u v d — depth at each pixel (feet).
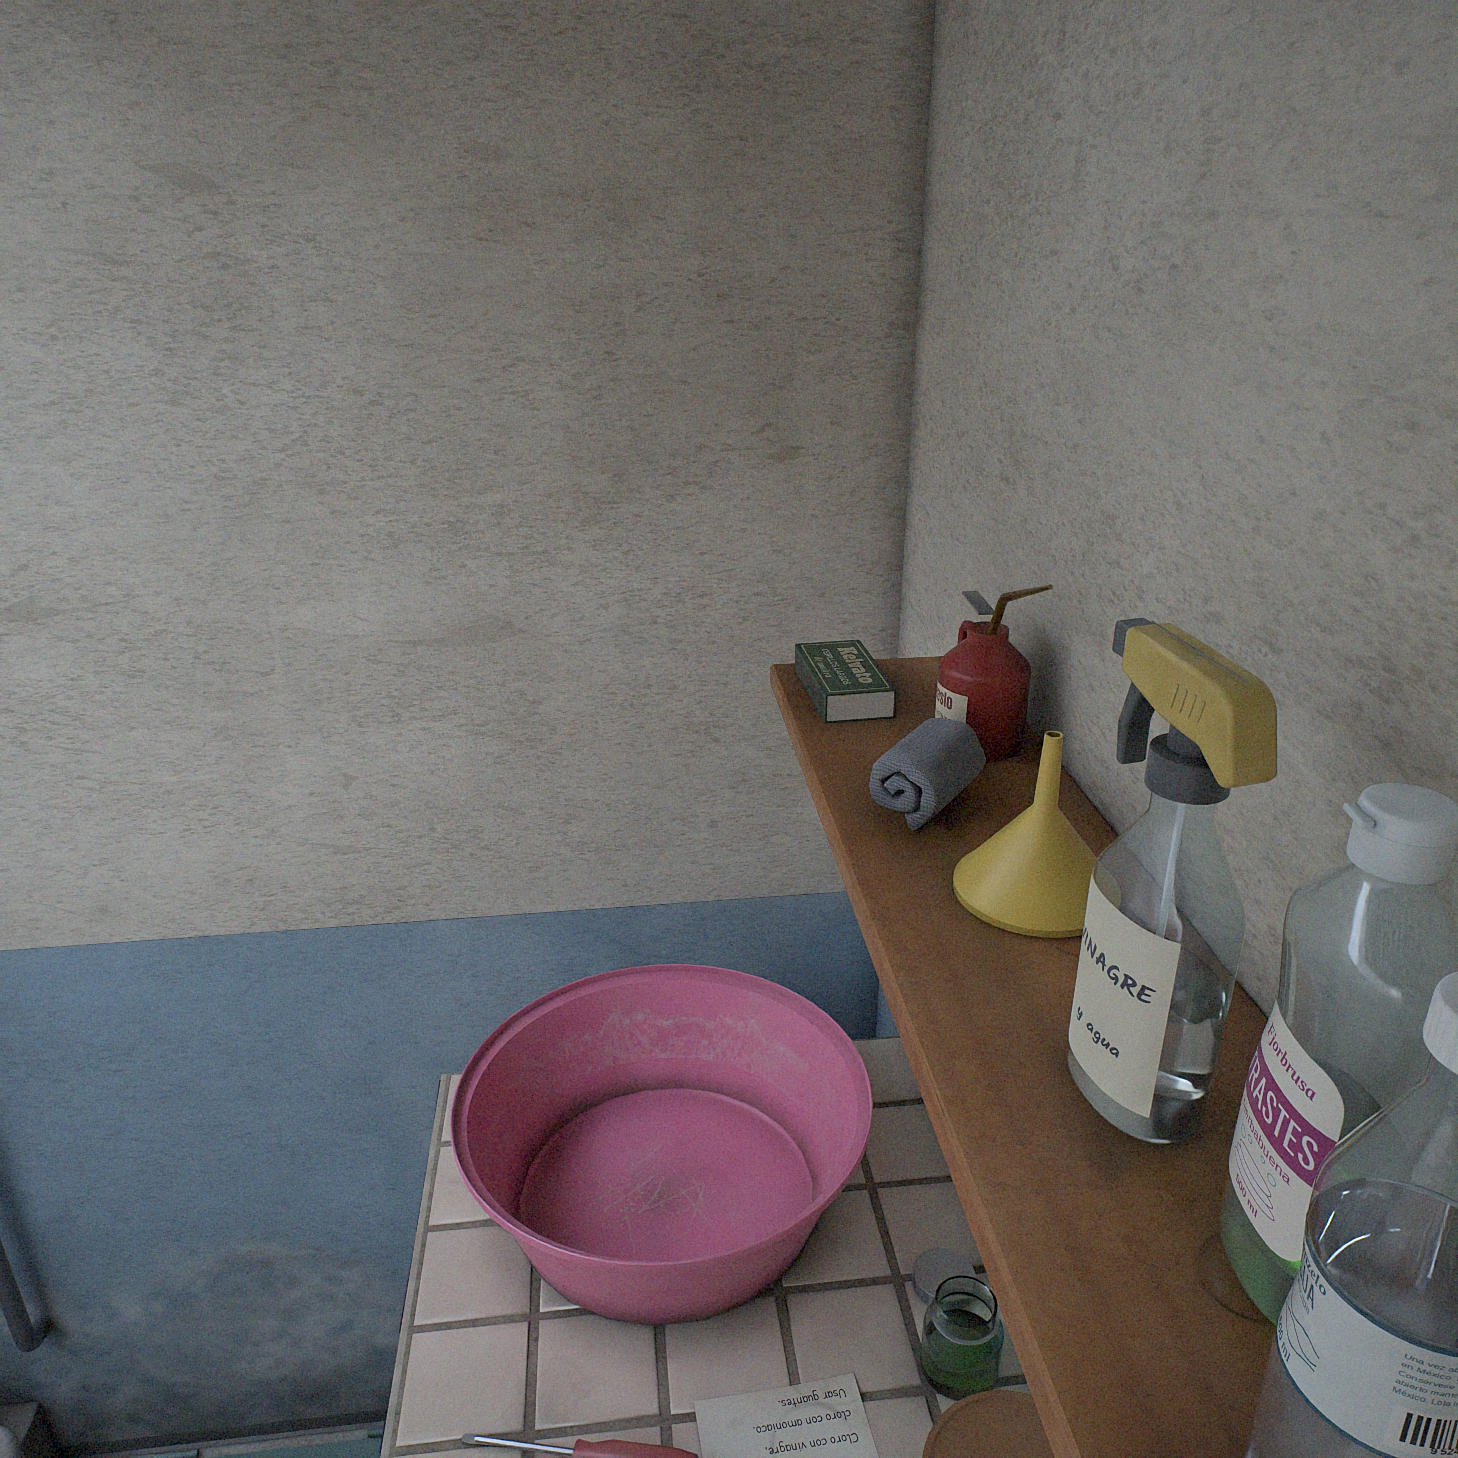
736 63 3.807
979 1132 1.886
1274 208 1.994
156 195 3.774
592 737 4.749
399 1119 5.445
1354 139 1.779
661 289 4.067
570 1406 3.281
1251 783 1.584
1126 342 2.570
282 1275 5.762
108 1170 5.371
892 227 4.071
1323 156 1.856
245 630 4.399
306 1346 5.981
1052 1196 1.768
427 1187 4.004
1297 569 1.981
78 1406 5.968
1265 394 2.049
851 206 4.027
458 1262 3.716
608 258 4.006
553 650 4.574
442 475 4.245
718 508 4.414
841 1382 3.335
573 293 4.040
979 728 3.032
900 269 4.132
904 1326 3.504
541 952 5.151
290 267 3.905
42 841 4.660
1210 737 1.594
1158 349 2.426
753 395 4.254
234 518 4.224
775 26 3.777
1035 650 3.216
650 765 4.832
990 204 3.386
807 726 3.277
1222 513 2.210
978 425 3.595
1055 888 2.374
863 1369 3.378
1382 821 1.315
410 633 4.478
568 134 3.836
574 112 3.812
